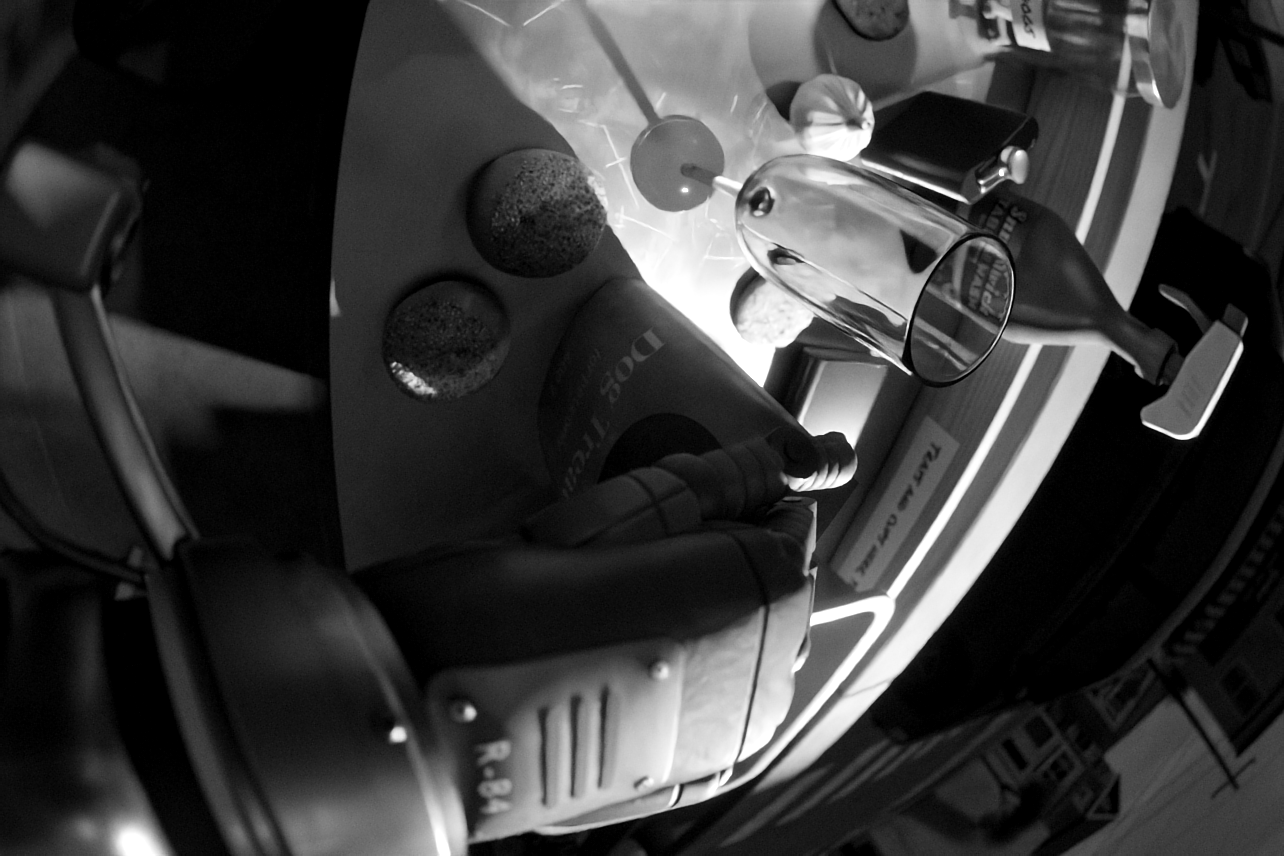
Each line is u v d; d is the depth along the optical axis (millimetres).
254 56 554
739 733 96
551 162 262
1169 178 340
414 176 262
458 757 65
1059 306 288
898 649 657
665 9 248
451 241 291
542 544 91
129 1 367
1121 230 350
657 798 97
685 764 90
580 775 75
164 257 837
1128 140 315
